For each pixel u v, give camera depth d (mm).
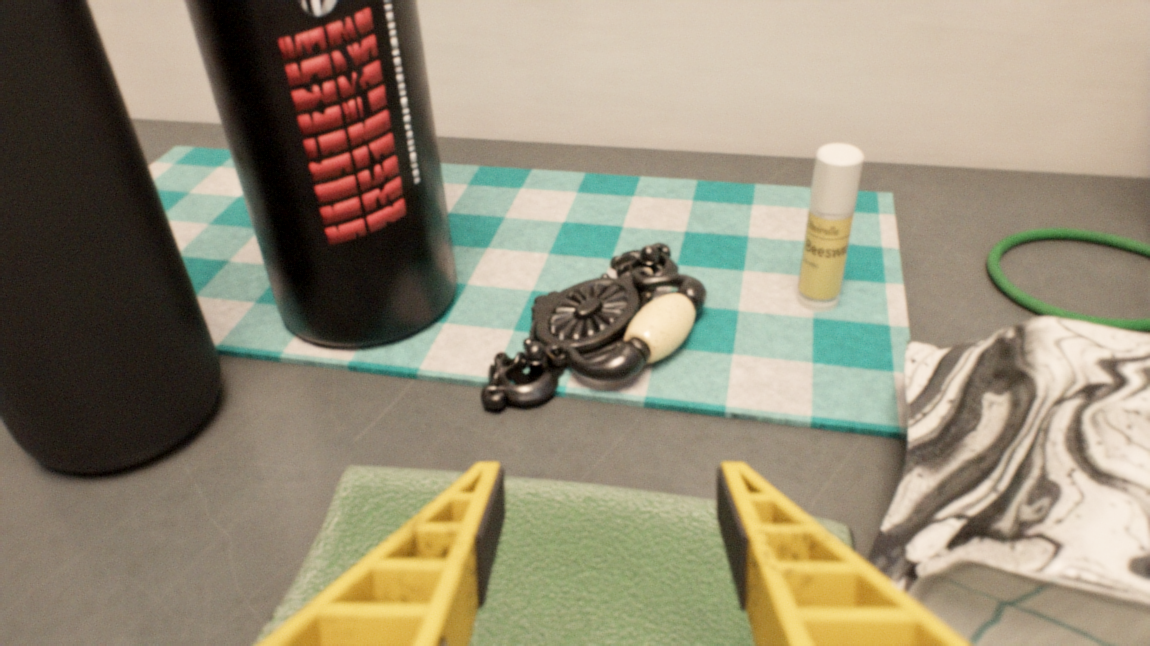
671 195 419
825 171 306
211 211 430
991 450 230
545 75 461
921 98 422
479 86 474
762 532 135
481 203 423
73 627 245
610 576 235
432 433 301
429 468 288
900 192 416
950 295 349
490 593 236
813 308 340
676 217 403
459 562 127
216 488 285
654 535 239
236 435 305
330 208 295
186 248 403
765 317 339
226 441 303
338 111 277
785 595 116
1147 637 174
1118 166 419
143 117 540
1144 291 344
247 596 251
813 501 268
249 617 245
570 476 281
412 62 290
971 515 214
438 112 489
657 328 308
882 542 221
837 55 419
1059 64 398
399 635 114
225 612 247
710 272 365
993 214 396
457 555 129
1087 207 397
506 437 297
